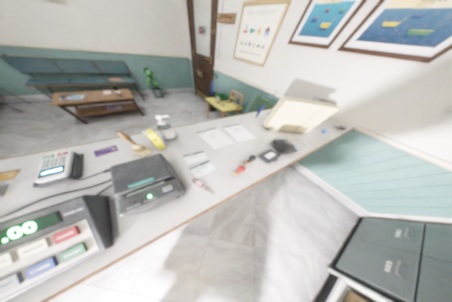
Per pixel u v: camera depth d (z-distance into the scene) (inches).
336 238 41.30
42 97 79.54
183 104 103.49
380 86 28.83
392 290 24.30
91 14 61.41
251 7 42.54
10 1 50.18
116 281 28.61
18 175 14.01
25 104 75.63
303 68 39.37
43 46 62.84
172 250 33.88
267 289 30.66
